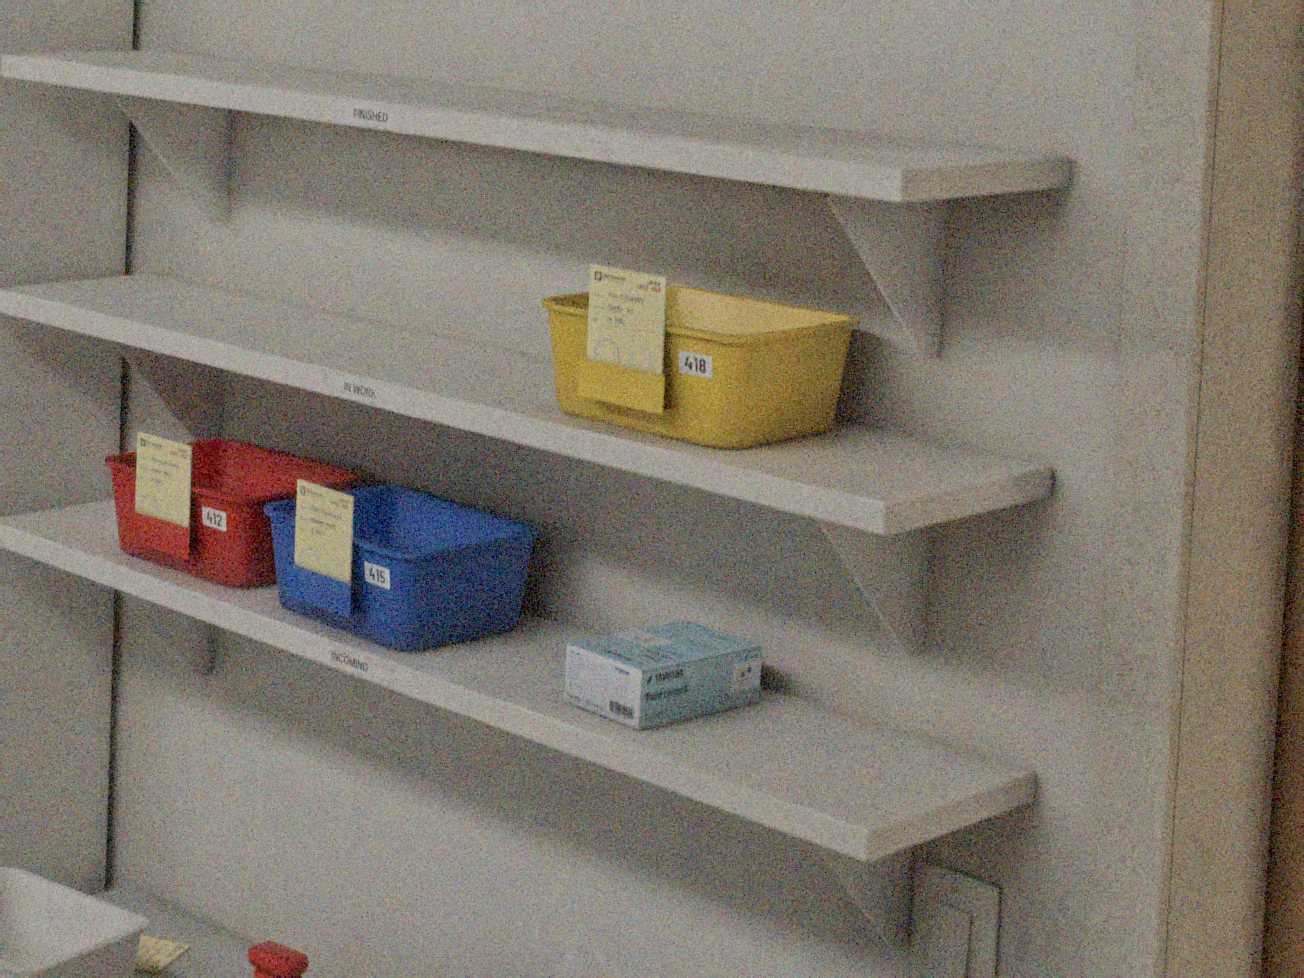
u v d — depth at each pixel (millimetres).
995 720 1918
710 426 1889
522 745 2269
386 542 2322
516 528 2212
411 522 2312
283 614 2222
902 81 1968
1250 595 1859
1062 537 1874
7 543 2484
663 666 1960
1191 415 1787
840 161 1769
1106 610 1834
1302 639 1894
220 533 2292
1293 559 1898
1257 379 1842
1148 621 1810
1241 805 1873
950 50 1936
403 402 2082
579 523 2216
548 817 2248
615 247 2181
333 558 2156
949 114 1938
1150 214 1803
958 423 1937
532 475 2255
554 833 2244
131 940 2343
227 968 2473
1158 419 1801
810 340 1923
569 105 2131
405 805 2378
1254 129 1814
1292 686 1901
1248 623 1860
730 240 2091
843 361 1957
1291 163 1851
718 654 1994
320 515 2168
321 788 2462
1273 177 1836
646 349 1911
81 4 2585
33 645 2606
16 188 2551
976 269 1923
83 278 2612
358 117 2115
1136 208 1811
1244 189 1811
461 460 2318
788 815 1809
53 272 2588
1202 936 1850
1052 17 1872
